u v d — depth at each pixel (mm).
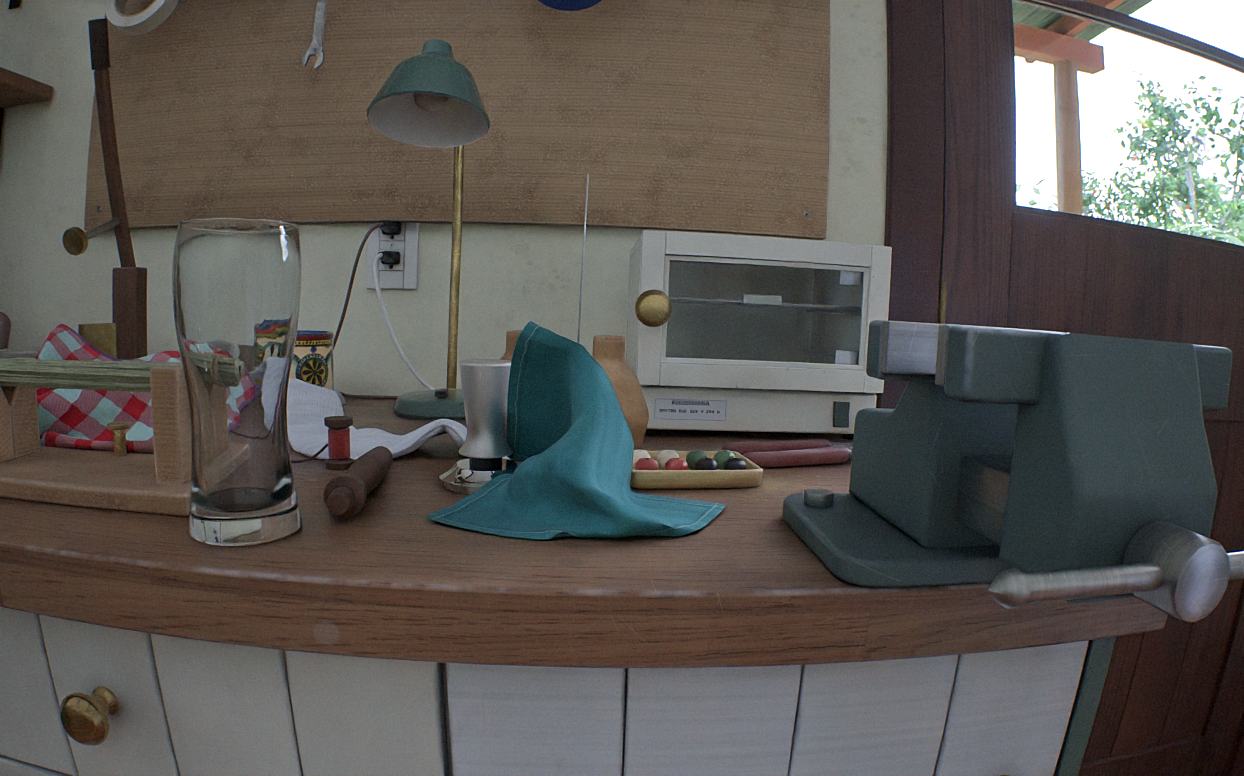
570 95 849
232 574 296
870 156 903
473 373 455
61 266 846
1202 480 220
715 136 867
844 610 316
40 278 845
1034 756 384
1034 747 383
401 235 871
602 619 309
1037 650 372
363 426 682
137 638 337
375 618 302
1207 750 1099
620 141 861
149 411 536
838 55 882
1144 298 959
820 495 401
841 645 319
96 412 492
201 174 828
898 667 366
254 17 804
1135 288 956
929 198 900
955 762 379
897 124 884
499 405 464
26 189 825
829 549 336
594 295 905
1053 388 232
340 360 894
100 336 698
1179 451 223
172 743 349
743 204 881
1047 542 231
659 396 684
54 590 291
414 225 872
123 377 389
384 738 353
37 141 817
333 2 811
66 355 493
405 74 585
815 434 742
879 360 317
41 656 335
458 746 356
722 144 869
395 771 356
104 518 344
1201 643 1069
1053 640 328
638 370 666
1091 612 328
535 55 839
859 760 373
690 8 843
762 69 859
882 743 373
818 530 360
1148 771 1089
